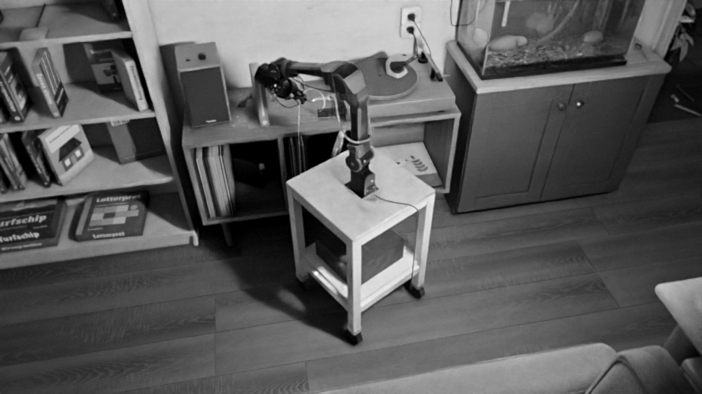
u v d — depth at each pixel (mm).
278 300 2279
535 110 2254
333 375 2028
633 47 2339
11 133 2138
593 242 2502
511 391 1334
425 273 2378
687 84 3482
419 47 2317
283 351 2103
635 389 1118
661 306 2242
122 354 2099
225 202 2282
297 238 2094
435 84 2182
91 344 2132
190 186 2505
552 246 2486
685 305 1259
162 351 2107
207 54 2012
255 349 2111
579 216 2625
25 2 1959
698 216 2619
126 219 2443
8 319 2220
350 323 2048
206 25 2170
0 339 2152
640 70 2201
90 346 2126
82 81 2190
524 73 2164
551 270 2384
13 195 2167
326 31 2278
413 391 1335
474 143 2300
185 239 2496
